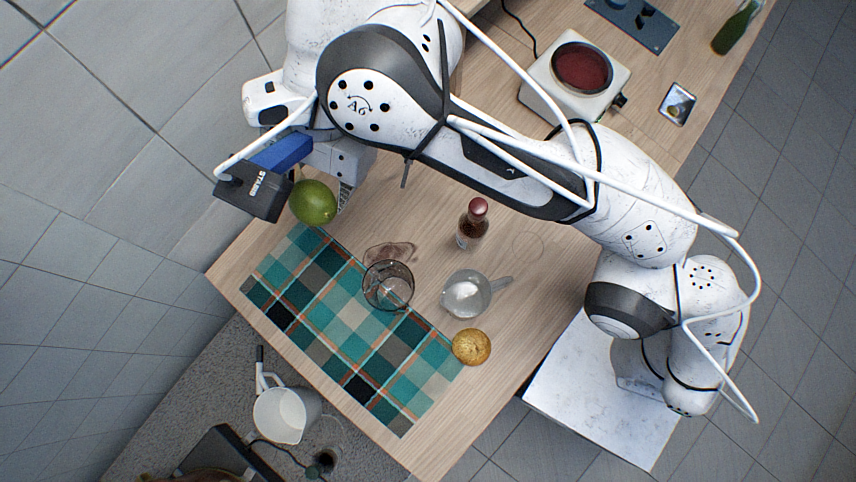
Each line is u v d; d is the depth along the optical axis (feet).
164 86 1.829
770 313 5.853
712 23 3.683
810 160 6.491
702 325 1.809
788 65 6.991
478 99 3.425
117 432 3.416
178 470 3.202
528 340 2.982
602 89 2.958
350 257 3.117
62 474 2.968
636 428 3.377
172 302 3.039
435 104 1.156
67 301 2.046
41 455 2.575
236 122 2.446
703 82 3.503
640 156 1.457
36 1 1.106
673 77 3.506
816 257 6.058
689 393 2.264
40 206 1.574
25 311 1.799
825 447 5.306
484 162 1.256
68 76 1.362
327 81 1.138
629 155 1.429
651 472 5.331
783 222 6.211
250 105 1.481
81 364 2.451
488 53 3.533
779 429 5.405
